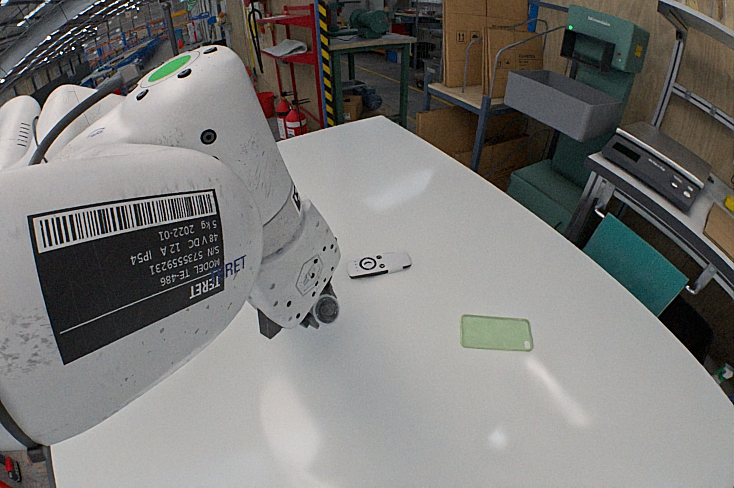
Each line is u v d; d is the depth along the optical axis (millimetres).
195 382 485
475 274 664
